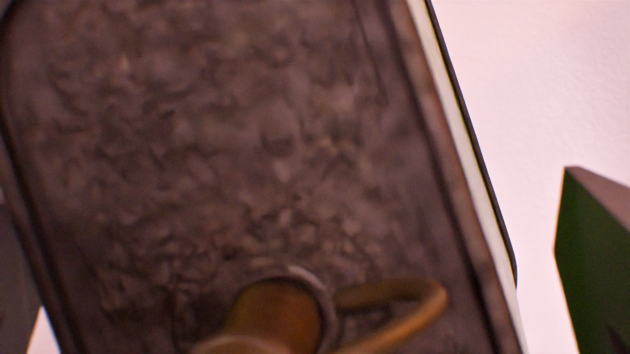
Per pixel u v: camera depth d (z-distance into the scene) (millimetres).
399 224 127
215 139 127
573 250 141
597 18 389
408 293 119
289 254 126
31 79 127
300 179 126
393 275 127
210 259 127
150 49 126
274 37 125
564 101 385
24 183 128
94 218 128
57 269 129
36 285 127
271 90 126
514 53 388
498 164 383
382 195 126
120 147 127
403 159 126
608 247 129
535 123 385
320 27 125
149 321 129
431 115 123
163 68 126
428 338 128
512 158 383
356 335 127
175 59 126
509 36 389
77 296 129
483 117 385
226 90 126
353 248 126
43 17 127
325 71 125
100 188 128
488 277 124
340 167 126
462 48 389
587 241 136
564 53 388
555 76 387
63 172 128
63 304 128
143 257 128
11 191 126
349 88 126
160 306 129
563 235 145
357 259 127
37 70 127
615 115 384
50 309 127
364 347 104
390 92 125
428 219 127
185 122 127
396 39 125
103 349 130
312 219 126
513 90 386
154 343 129
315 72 125
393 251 127
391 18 122
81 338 130
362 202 127
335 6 125
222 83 126
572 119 385
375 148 126
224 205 127
